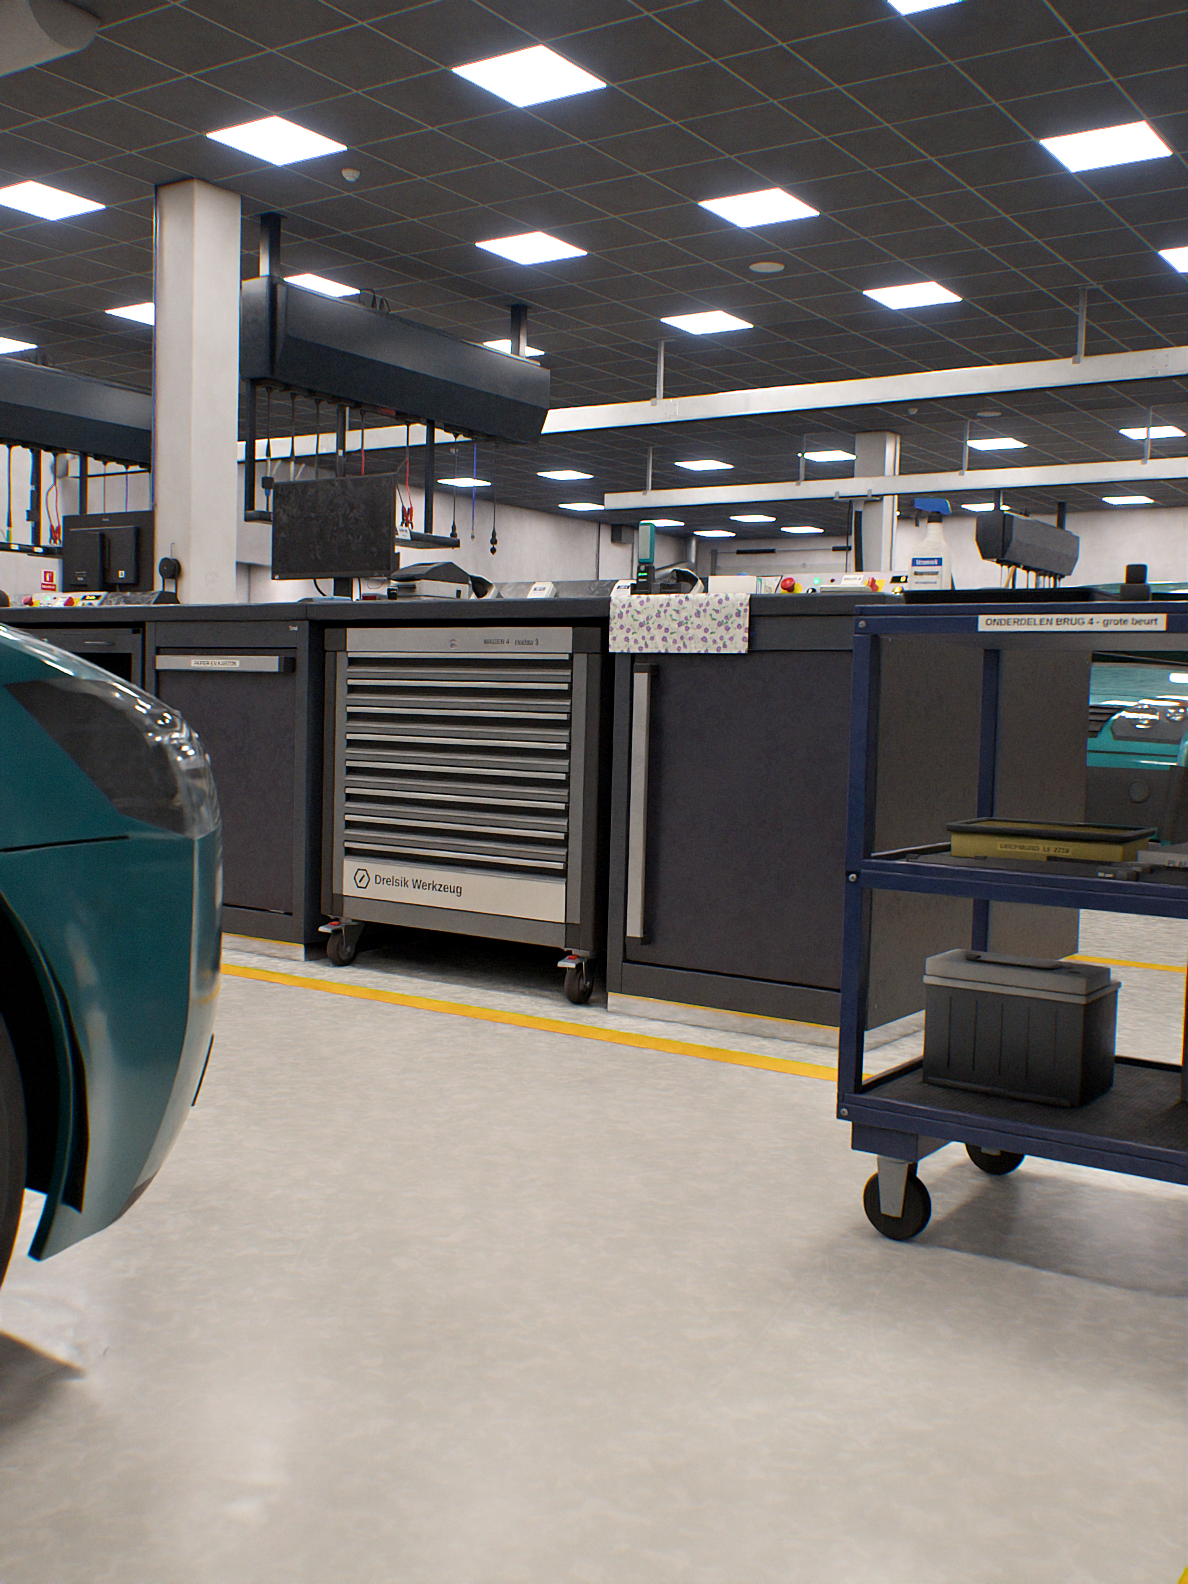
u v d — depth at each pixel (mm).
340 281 11893
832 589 3514
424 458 20641
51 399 13172
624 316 12732
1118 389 15054
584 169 9233
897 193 9508
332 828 4295
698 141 8721
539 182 9487
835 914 3437
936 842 3654
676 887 3668
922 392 12137
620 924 3747
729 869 3585
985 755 2567
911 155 8849
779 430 17790
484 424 11986
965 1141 2091
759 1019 3547
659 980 3690
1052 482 16315
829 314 12484
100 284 12177
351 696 4234
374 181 9553
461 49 7570
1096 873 2027
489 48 7550
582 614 3766
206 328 9698
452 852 4049
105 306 12876
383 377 10955
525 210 10039
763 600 3485
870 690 2151
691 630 3587
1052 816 4331
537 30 7331
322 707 4363
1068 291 11609
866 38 7320
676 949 3673
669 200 9760
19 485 17892
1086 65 7556
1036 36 7247
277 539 5228
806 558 28893
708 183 9421
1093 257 10728
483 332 13426
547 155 9013
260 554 20975
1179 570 23308
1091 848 2260
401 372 11066
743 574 3932
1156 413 16195
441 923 4083
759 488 18266
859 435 17772
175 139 8918
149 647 4678
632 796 3680
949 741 3685
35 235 10899
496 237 10645
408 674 4117
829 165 9050
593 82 7911
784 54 7525
